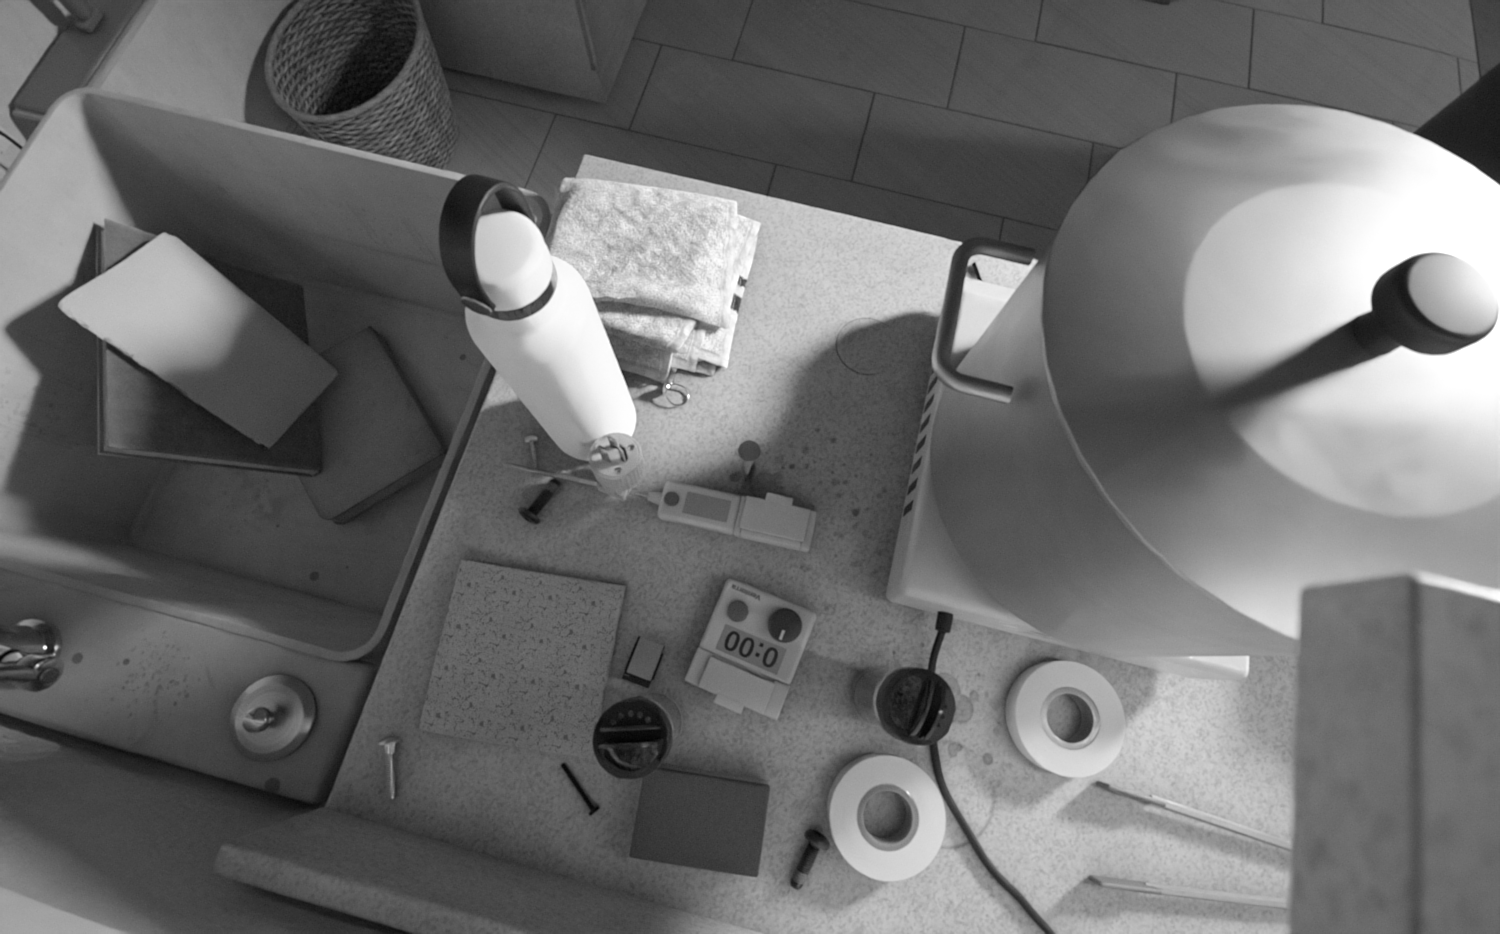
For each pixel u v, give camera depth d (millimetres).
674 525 545
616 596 521
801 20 1866
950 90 1814
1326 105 1832
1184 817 494
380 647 574
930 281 612
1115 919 475
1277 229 291
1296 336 275
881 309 602
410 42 1619
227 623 563
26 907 296
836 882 477
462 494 547
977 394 321
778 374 583
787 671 498
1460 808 81
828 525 548
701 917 464
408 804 484
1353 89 1849
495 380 575
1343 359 271
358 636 659
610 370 452
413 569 586
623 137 1743
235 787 553
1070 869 483
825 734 504
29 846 380
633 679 504
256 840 400
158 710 543
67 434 785
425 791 486
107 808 455
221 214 880
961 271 335
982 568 429
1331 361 271
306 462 857
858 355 590
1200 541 261
